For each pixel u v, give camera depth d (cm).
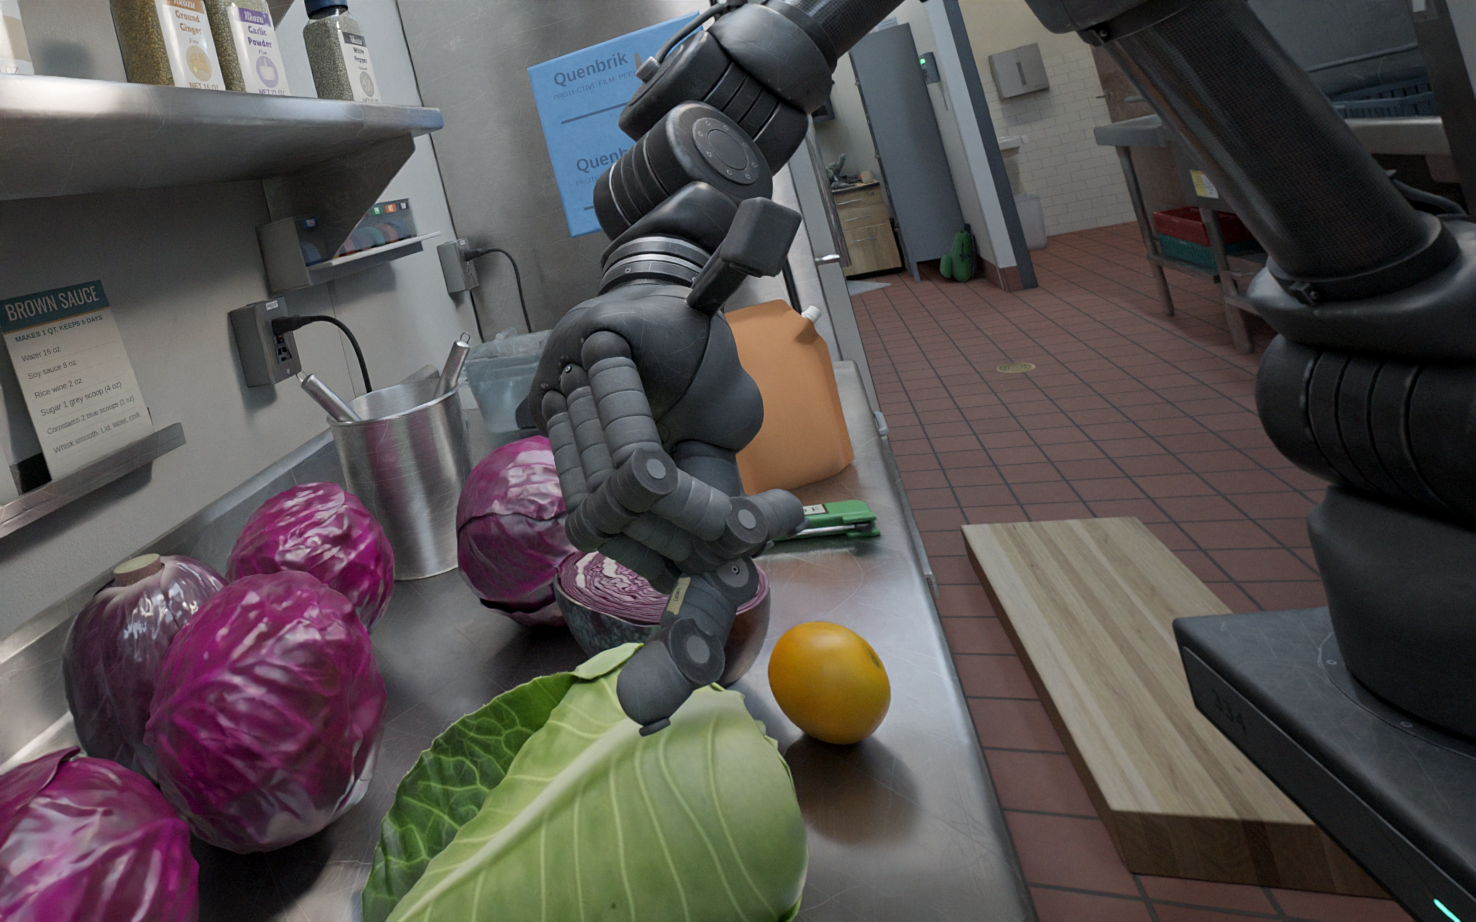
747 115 45.5
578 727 37.9
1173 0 46.2
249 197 120.1
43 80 54.6
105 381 86.3
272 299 110.8
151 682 56.7
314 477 112.8
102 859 35.3
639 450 26.9
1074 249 530.3
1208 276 307.5
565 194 172.0
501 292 180.7
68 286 87.2
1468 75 157.3
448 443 85.6
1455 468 44.0
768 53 45.5
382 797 52.5
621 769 35.2
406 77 182.9
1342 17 235.5
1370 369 48.2
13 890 33.3
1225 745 126.3
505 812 37.1
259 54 90.7
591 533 29.4
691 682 25.5
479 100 179.2
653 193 40.9
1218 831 115.2
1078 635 158.7
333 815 46.9
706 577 27.8
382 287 149.4
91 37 99.4
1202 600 159.7
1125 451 246.8
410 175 172.2
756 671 55.6
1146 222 356.8
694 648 26.0
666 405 30.7
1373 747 47.2
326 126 88.1
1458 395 43.9
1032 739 148.9
